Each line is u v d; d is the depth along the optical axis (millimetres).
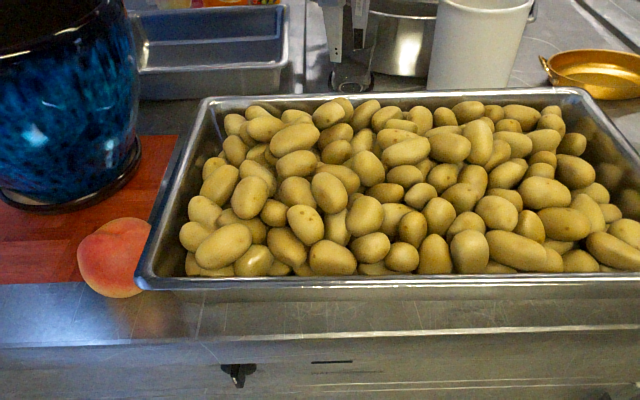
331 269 409
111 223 438
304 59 833
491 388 573
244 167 485
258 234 438
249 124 515
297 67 803
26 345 425
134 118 540
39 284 475
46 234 527
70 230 530
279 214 430
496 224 424
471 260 400
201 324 432
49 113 421
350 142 546
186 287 386
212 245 404
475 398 604
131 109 519
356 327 423
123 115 503
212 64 820
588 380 561
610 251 406
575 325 415
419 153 474
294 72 790
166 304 450
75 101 432
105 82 453
